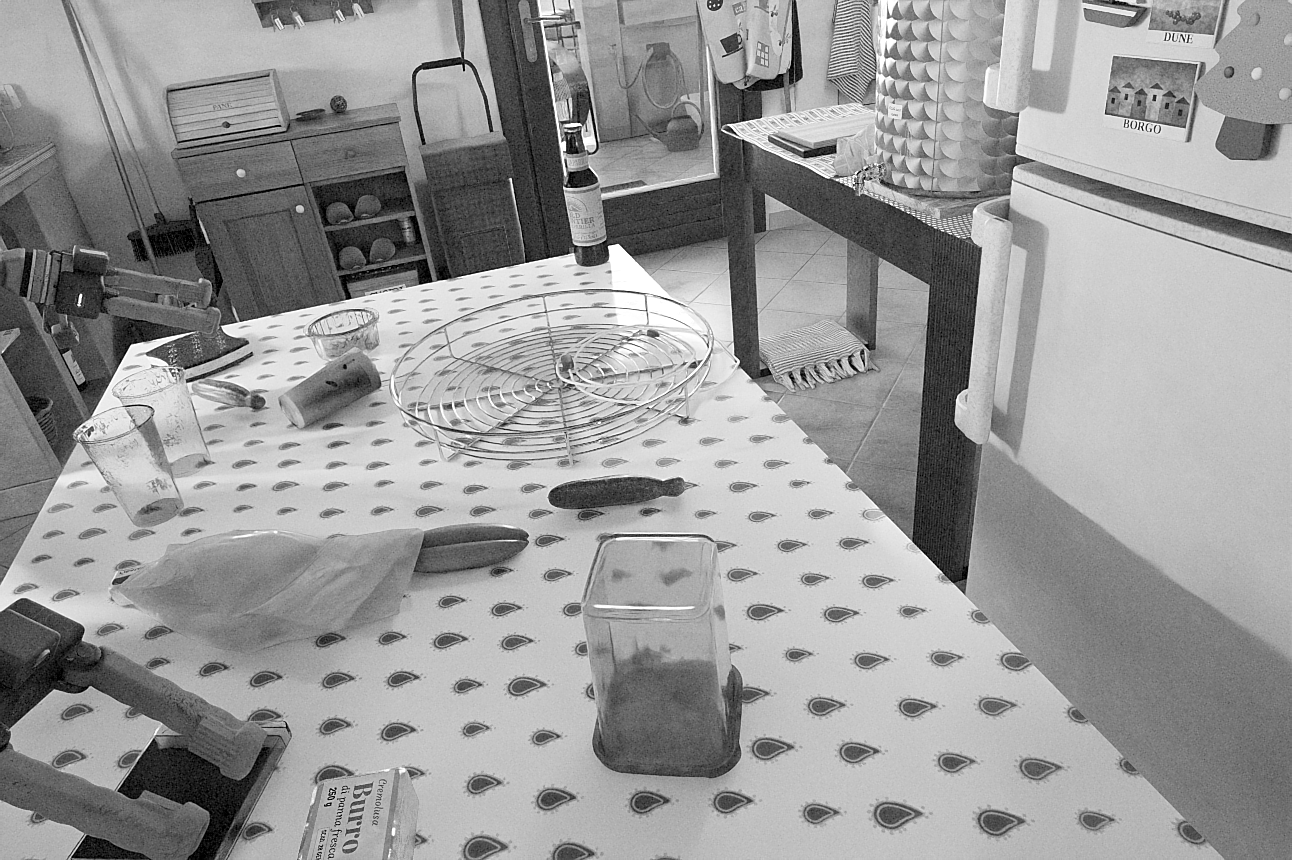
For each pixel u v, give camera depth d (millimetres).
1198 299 704
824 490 839
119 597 790
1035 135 838
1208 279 690
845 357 2773
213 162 2956
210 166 2959
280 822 577
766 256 3757
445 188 3199
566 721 626
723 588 732
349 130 3039
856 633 671
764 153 2282
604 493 837
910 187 1708
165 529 903
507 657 689
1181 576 798
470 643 707
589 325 1251
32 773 458
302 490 941
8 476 2460
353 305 1430
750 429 952
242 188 3022
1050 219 843
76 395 2767
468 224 3299
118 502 961
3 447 2419
